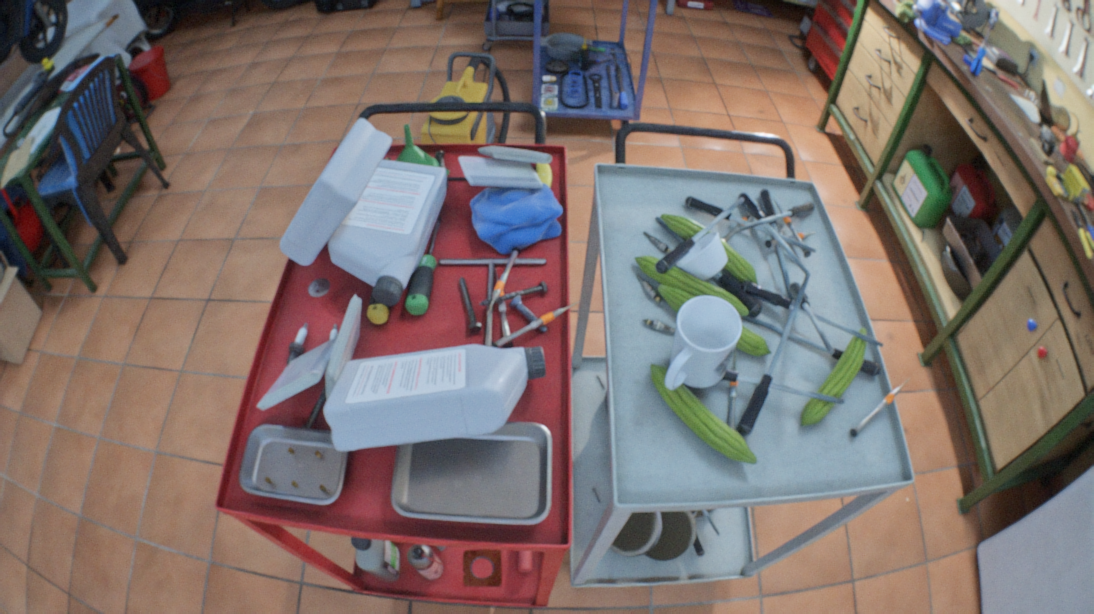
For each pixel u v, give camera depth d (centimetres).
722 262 80.4
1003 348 123.1
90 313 174.2
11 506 118.8
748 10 338.8
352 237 78.0
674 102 255.0
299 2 340.9
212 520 132.2
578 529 125.0
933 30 140.6
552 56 254.0
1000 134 116.7
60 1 169.9
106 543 121.6
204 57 302.1
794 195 99.2
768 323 79.8
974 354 138.3
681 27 311.6
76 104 140.9
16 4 126.8
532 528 62.7
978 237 165.8
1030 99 129.7
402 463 65.0
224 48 307.3
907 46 163.9
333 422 58.6
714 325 71.9
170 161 231.1
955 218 162.2
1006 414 118.5
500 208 87.5
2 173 127.6
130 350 164.9
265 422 69.7
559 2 328.1
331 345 70.4
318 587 124.4
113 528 125.2
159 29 331.7
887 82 183.6
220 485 61.6
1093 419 94.3
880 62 186.3
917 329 175.8
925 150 173.1
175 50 317.8
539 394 73.6
